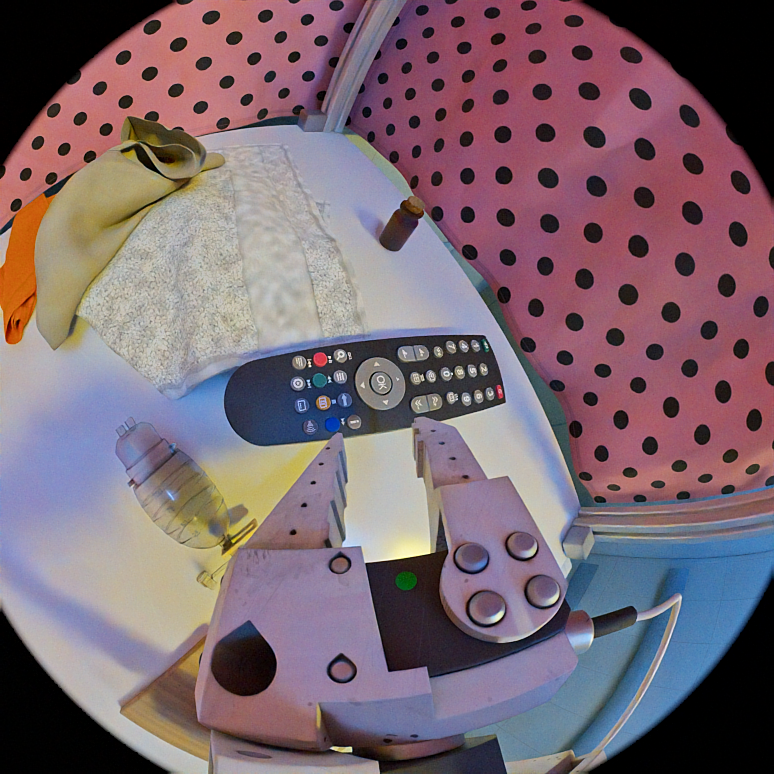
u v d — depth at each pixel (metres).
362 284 0.196
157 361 0.116
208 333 0.125
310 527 0.059
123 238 0.099
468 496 0.052
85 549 0.074
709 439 0.106
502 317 1.244
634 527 0.158
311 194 0.193
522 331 0.244
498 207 0.195
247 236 0.140
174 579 0.097
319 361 0.141
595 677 0.453
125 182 0.081
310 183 0.208
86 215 0.070
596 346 0.189
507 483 0.053
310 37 0.119
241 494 0.129
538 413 0.242
